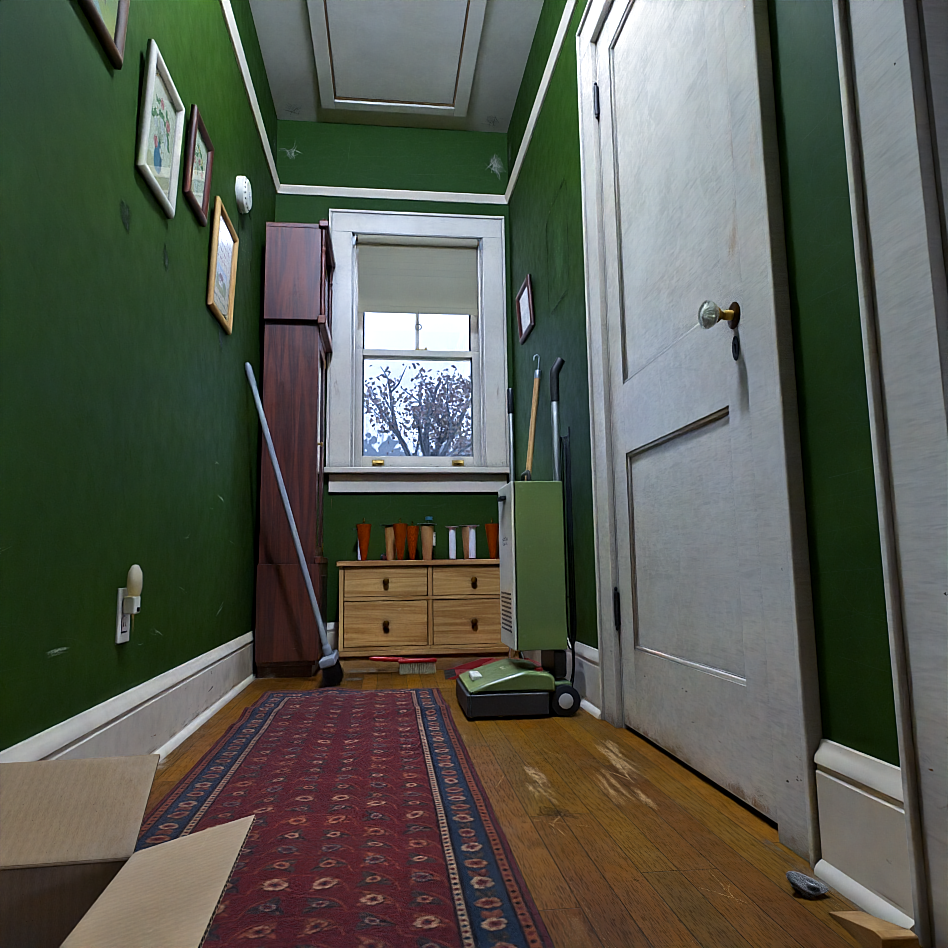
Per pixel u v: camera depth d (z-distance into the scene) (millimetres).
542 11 2967
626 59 1964
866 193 936
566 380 2562
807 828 1064
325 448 3496
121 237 1516
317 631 2918
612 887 990
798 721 1087
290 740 1810
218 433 2399
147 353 1683
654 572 1753
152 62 1631
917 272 846
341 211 3636
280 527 2994
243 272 2815
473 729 1954
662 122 1707
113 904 491
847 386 1003
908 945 791
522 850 1123
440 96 3528
